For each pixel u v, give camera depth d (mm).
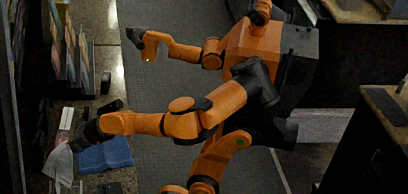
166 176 3058
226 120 1967
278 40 1699
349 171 2387
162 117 1484
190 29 4357
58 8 2577
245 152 3269
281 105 1774
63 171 1862
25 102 2121
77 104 2236
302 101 3178
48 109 2040
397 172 1946
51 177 1907
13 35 1795
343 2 2795
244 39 1697
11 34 1809
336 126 3310
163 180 3032
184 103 1447
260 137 1942
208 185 2140
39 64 2435
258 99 1564
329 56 2961
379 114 2146
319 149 3347
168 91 3684
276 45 1675
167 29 4327
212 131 1471
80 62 2301
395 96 2235
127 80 3743
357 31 2861
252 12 1620
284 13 1906
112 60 2508
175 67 3916
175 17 4490
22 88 2186
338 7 2824
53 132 2090
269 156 3259
